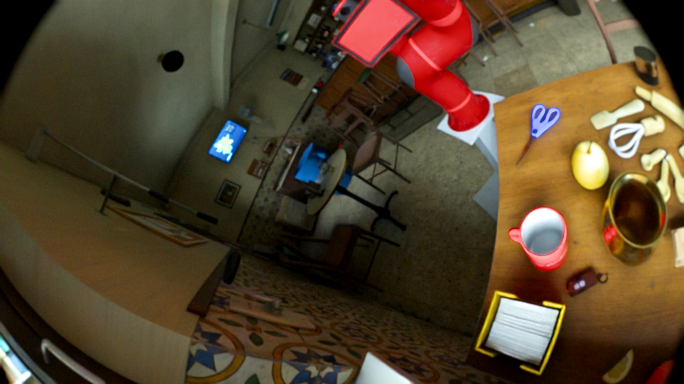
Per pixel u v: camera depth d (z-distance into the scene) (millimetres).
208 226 3134
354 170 1981
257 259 1828
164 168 2612
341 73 2794
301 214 3608
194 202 3321
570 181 221
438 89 533
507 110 388
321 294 1102
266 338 311
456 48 344
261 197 3930
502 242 337
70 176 582
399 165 2148
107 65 552
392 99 2118
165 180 2830
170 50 1192
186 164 3239
